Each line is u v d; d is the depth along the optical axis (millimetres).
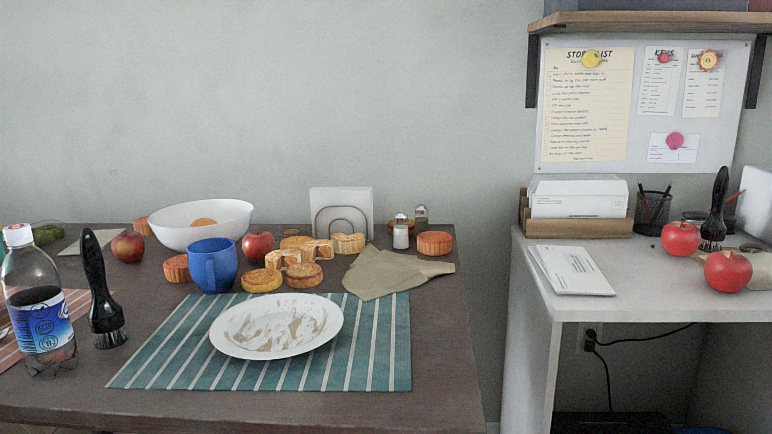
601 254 1066
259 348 722
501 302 1379
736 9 858
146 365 690
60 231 1240
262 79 1238
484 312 1393
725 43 1118
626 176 1243
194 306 865
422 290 917
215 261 886
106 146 1325
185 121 1286
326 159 1290
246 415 590
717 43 1120
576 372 1431
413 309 845
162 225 1151
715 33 1121
